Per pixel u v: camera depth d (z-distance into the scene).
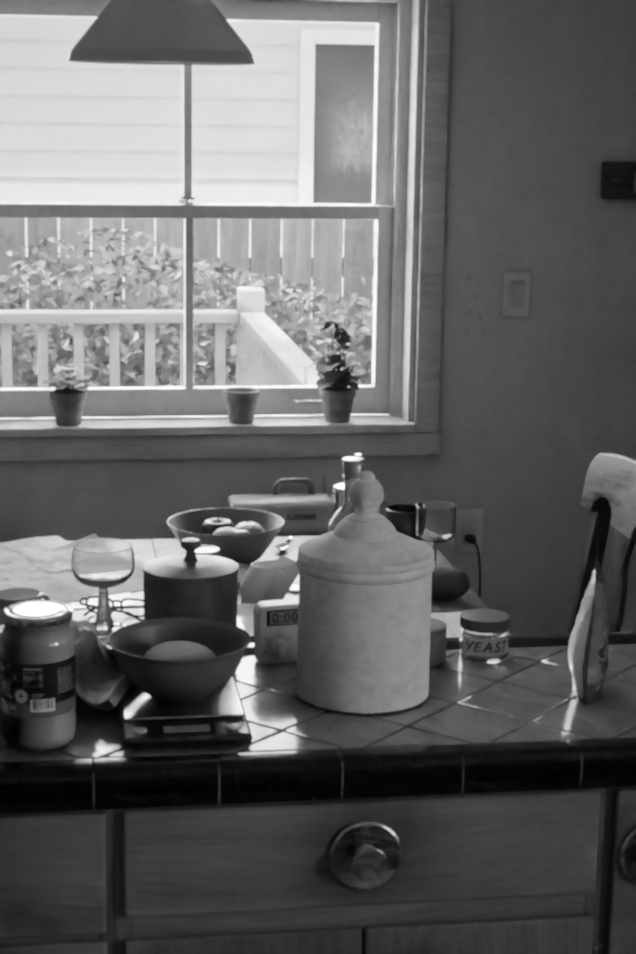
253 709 2.236
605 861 2.166
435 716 2.220
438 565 3.592
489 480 4.410
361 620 2.195
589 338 4.370
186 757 2.052
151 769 2.029
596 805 2.136
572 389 4.391
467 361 4.337
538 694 2.309
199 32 3.032
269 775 2.048
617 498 3.517
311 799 2.064
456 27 4.160
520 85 4.211
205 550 3.268
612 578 3.507
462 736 2.151
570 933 2.168
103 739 2.124
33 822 2.036
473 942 2.151
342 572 2.185
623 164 4.269
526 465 4.416
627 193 4.286
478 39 4.174
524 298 4.318
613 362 4.392
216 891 2.088
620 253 4.335
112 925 2.089
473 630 2.424
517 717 2.222
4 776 2.004
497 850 2.130
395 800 2.099
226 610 2.316
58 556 3.564
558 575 4.491
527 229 4.288
